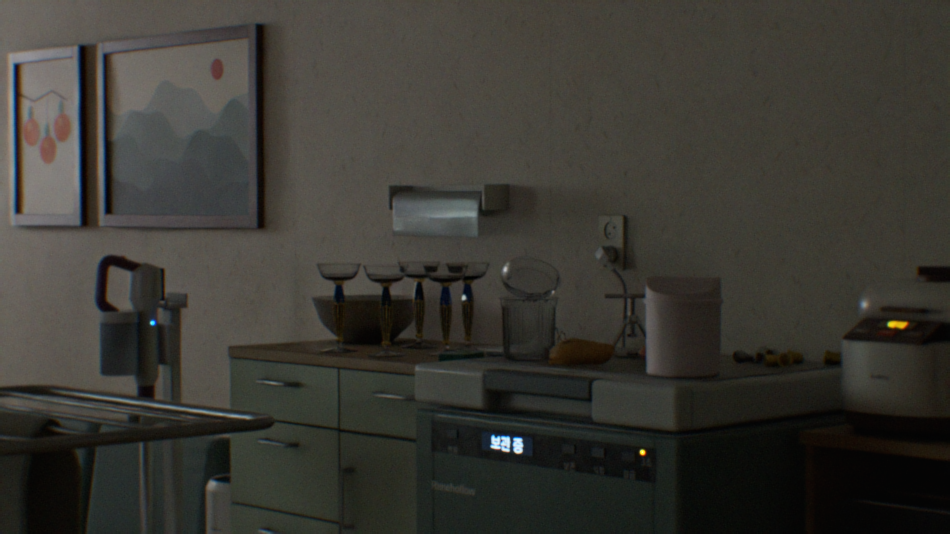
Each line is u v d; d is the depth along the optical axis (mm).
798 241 3704
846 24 3606
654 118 3969
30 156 5821
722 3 3827
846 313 3625
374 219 4646
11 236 5948
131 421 4508
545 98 4203
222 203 5086
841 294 3632
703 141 3873
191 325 5234
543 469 3313
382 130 4614
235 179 5040
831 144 3640
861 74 3584
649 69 3975
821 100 3654
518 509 3361
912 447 3018
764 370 3347
